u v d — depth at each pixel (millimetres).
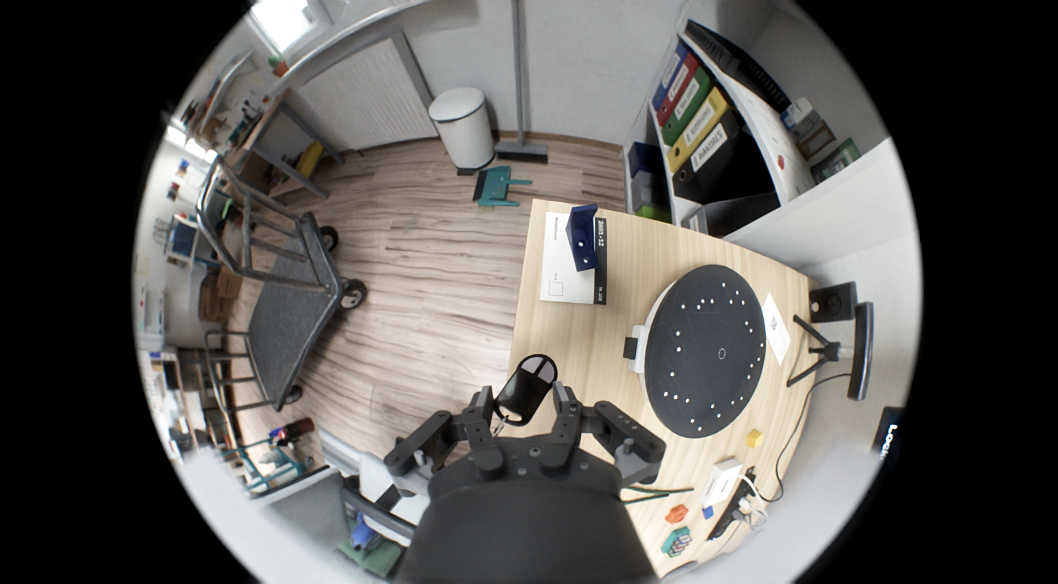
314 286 621
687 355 182
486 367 939
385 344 965
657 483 192
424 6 294
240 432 828
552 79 695
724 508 165
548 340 225
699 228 450
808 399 180
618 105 766
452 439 118
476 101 693
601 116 862
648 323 210
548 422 213
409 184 1089
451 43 504
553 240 240
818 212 121
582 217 205
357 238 1056
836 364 135
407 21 345
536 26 434
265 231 1147
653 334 187
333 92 524
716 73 230
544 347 225
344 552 361
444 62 601
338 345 971
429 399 923
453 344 957
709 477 180
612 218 242
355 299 907
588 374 219
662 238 237
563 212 245
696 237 236
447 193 1067
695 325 186
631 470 72
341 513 305
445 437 117
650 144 901
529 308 231
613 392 215
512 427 213
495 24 428
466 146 883
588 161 1071
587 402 214
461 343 957
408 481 69
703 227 433
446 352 953
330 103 587
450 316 975
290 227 1117
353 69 443
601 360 220
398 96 675
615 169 1060
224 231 834
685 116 434
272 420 887
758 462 175
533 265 237
